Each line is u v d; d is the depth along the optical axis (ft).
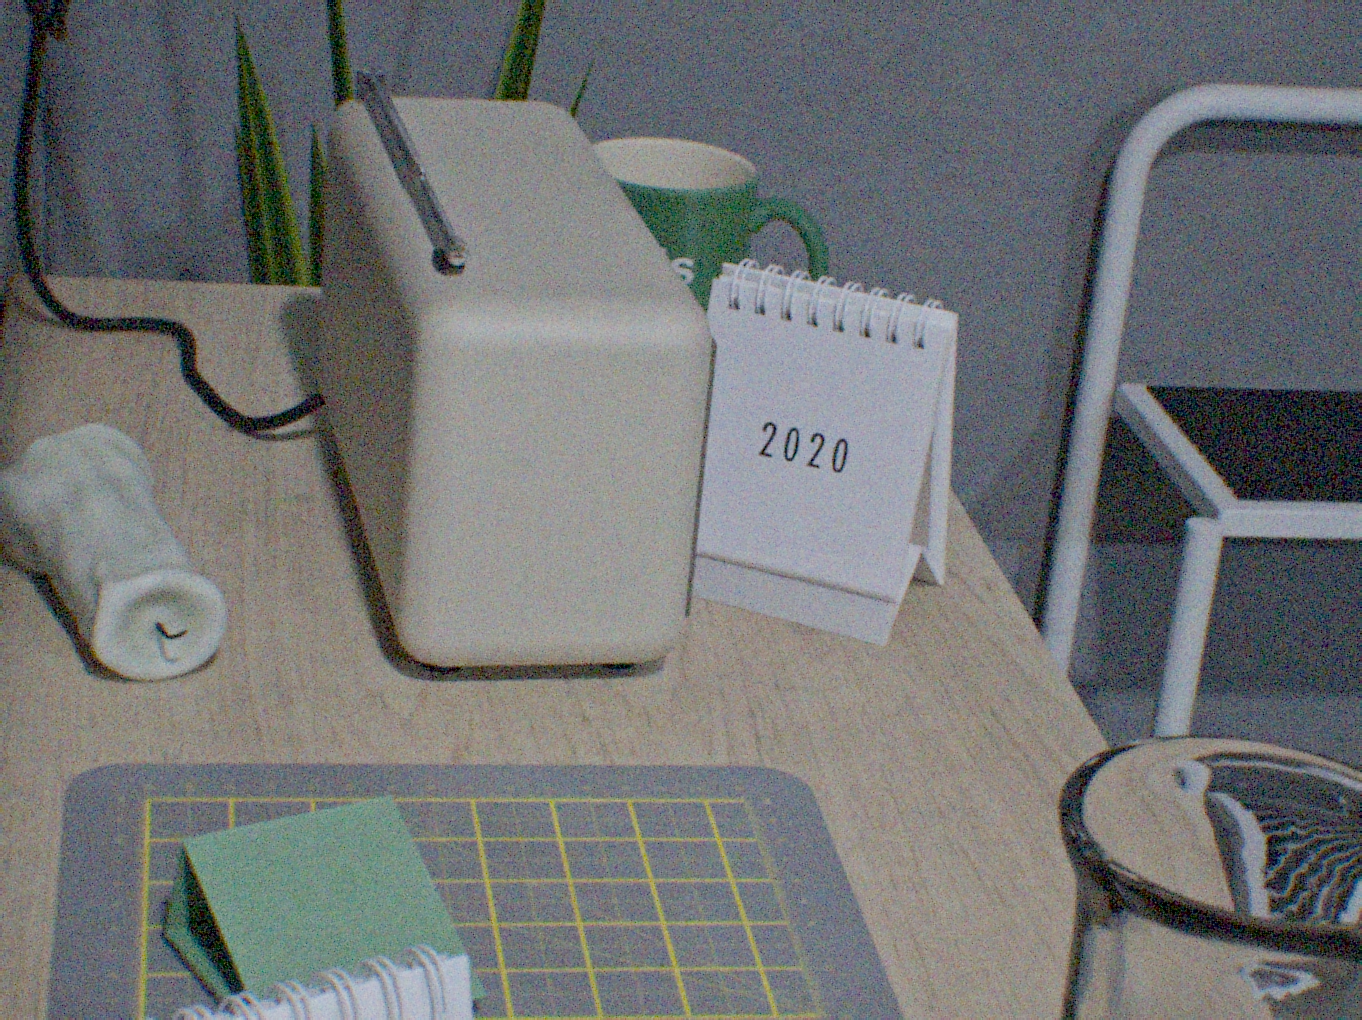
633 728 3.306
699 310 3.248
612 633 3.335
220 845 2.721
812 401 3.562
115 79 5.724
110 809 3.015
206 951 2.748
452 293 3.190
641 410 3.233
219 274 5.908
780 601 3.611
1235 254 6.239
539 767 3.180
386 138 3.713
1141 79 6.051
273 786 3.089
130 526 3.344
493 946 2.835
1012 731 3.387
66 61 5.696
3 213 4.445
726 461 3.607
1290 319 6.319
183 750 3.165
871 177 6.042
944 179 6.069
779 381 3.575
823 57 5.926
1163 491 6.436
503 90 5.366
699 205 4.185
